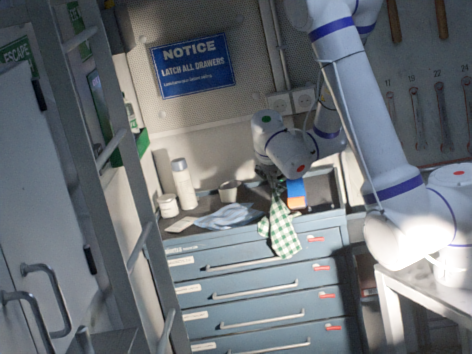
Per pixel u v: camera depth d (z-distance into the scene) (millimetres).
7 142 1010
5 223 961
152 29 2955
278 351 2838
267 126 2353
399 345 2283
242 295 2767
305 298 2755
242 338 2829
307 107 2937
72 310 1129
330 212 2633
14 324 935
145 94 3046
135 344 1939
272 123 2358
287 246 2647
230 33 2942
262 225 2659
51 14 1664
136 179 2202
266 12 2867
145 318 2630
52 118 2051
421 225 1851
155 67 2962
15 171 1019
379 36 2838
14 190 1005
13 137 1032
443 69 2866
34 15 1666
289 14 1920
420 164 2999
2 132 1001
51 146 1165
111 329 2260
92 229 2157
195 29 2945
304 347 2826
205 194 3119
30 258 1016
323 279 2725
